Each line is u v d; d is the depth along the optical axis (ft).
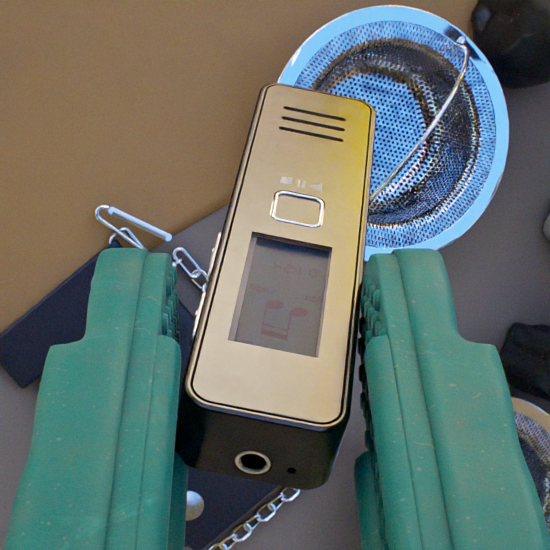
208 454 0.468
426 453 0.379
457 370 0.413
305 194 0.575
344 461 1.617
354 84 1.529
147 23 1.435
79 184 1.447
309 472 0.468
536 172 1.629
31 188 1.431
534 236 1.645
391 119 1.553
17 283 1.444
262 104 0.642
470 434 0.384
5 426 1.471
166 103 1.461
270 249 0.542
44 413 0.390
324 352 0.484
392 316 0.446
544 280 1.661
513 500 0.356
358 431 1.615
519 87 1.547
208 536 1.532
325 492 1.617
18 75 1.401
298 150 0.607
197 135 1.480
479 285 1.632
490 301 1.641
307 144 0.613
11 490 1.487
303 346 0.492
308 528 1.619
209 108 1.478
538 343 1.574
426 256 0.483
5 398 1.465
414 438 0.385
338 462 1.615
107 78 1.434
